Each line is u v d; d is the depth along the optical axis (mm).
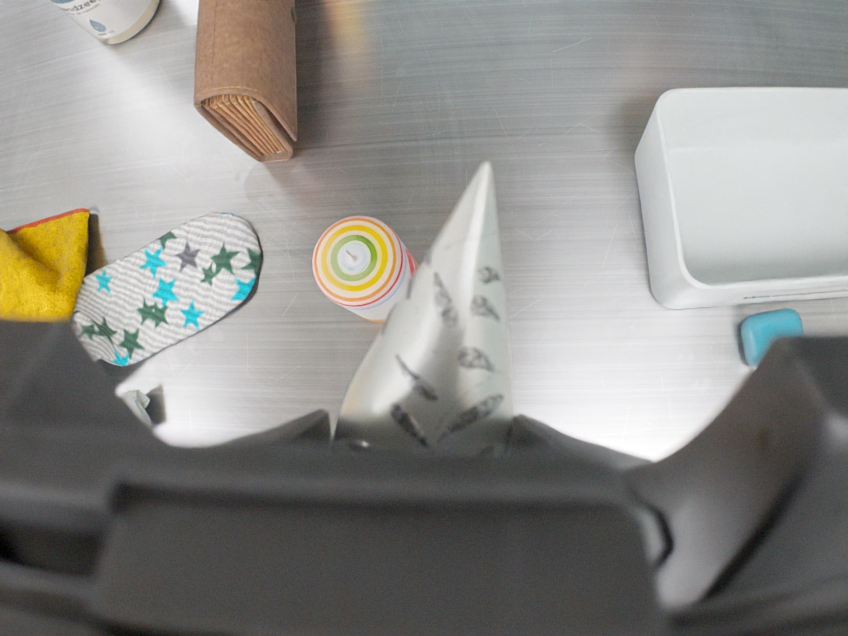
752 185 359
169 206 430
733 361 350
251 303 408
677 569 58
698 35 382
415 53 414
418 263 392
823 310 344
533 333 374
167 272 416
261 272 410
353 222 326
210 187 426
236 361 404
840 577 50
